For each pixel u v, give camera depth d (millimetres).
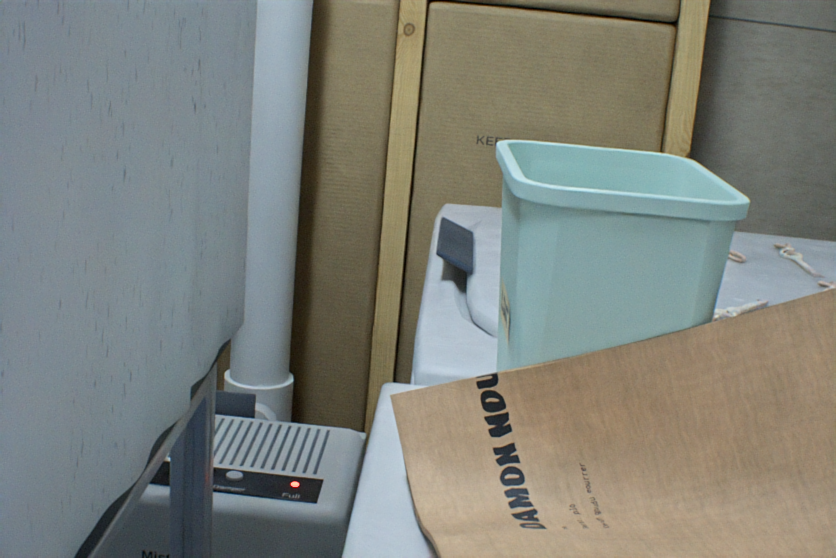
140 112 633
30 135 469
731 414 637
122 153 617
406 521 641
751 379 634
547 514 632
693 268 630
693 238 624
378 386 1746
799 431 628
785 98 1668
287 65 1491
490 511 633
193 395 886
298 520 1271
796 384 629
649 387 644
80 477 601
